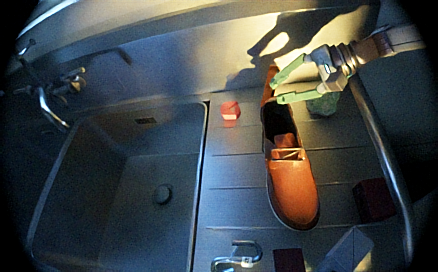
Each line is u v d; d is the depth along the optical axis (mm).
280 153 397
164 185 868
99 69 597
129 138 858
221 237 416
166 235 750
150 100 705
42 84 592
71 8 470
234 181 477
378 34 294
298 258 321
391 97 686
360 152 446
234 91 643
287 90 597
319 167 451
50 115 429
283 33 479
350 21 433
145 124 766
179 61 567
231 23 467
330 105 502
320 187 426
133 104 715
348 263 304
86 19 501
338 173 433
